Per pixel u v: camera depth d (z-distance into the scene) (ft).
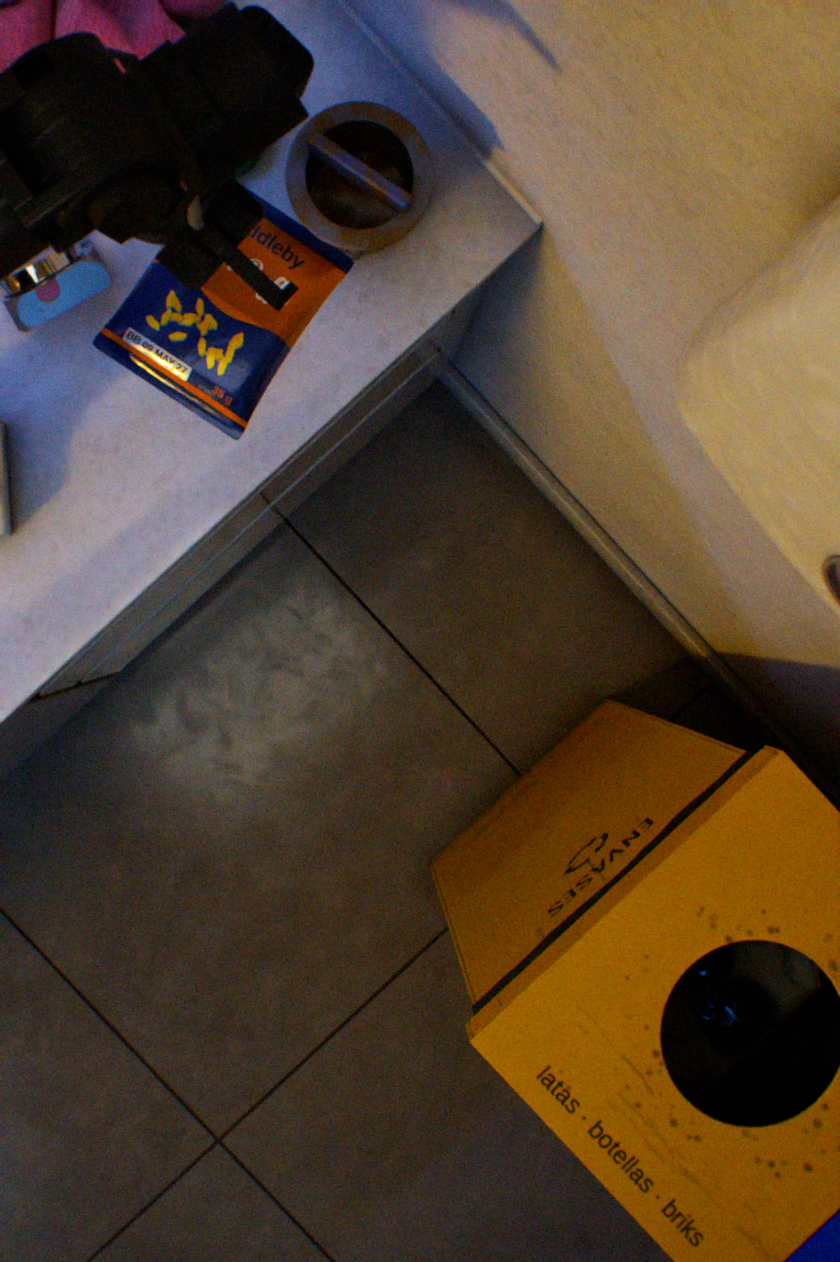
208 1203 6.695
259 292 2.808
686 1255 4.003
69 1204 6.671
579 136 3.116
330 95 3.753
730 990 4.725
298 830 6.677
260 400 3.761
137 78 2.324
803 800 3.990
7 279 3.509
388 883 6.698
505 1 2.894
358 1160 6.717
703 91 2.490
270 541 6.646
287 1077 6.702
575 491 6.272
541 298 4.355
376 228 3.513
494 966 4.491
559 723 6.713
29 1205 6.665
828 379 1.726
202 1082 6.684
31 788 6.628
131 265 3.742
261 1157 6.700
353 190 3.748
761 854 3.989
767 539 4.321
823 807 3.993
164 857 6.657
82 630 3.756
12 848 6.630
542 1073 3.978
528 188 3.667
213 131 2.353
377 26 3.677
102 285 3.737
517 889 5.054
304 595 6.657
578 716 6.715
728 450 2.288
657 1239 3.999
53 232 2.314
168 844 6.656
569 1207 6.759
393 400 5.591
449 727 6.694
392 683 6.680
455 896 5.698
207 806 6.660
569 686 6.711
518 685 6.702
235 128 2.404
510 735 6.705
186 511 3.760
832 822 3.994
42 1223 6.668
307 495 6.199
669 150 2.789
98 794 6.640
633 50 2.591
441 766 6.696
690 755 4.777
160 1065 6.675
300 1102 6.702
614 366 4.262
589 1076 3.983
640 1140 3.992
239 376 3.643
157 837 6.654
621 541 6.274
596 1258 6.769
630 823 4.652
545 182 3.525
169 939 6.665
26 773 6.626
